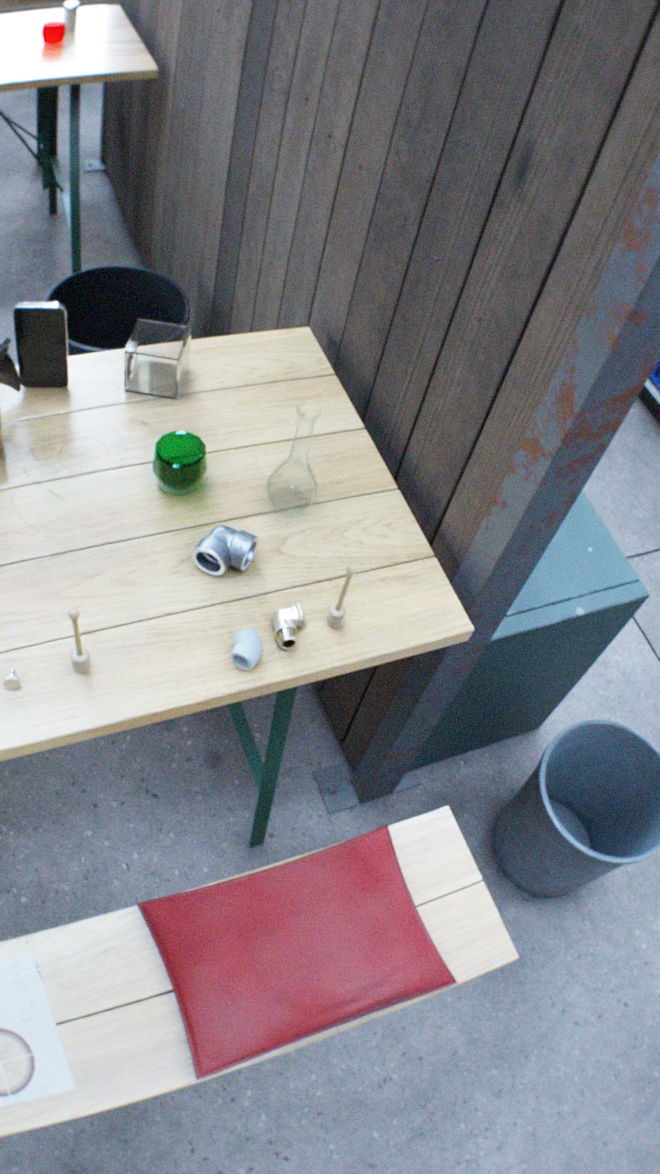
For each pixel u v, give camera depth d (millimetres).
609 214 724
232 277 1758
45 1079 917
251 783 1688
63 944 1023
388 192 1079
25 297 2393
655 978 1599
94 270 1872
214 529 1028
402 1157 1322
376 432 1278
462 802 1754
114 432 1136
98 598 984
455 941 1129
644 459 2510
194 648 972
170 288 1900
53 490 1060
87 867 1522
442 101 911
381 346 1202
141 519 1061
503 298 908
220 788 1668
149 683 935
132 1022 985
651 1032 1530
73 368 1193
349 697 1637
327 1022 1004
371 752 1580
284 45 1263
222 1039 965
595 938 1631
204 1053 957
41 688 904
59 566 998
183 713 945
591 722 1535
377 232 1134
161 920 1039
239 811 1649
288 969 1027
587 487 2381
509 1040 1482
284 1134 1314
